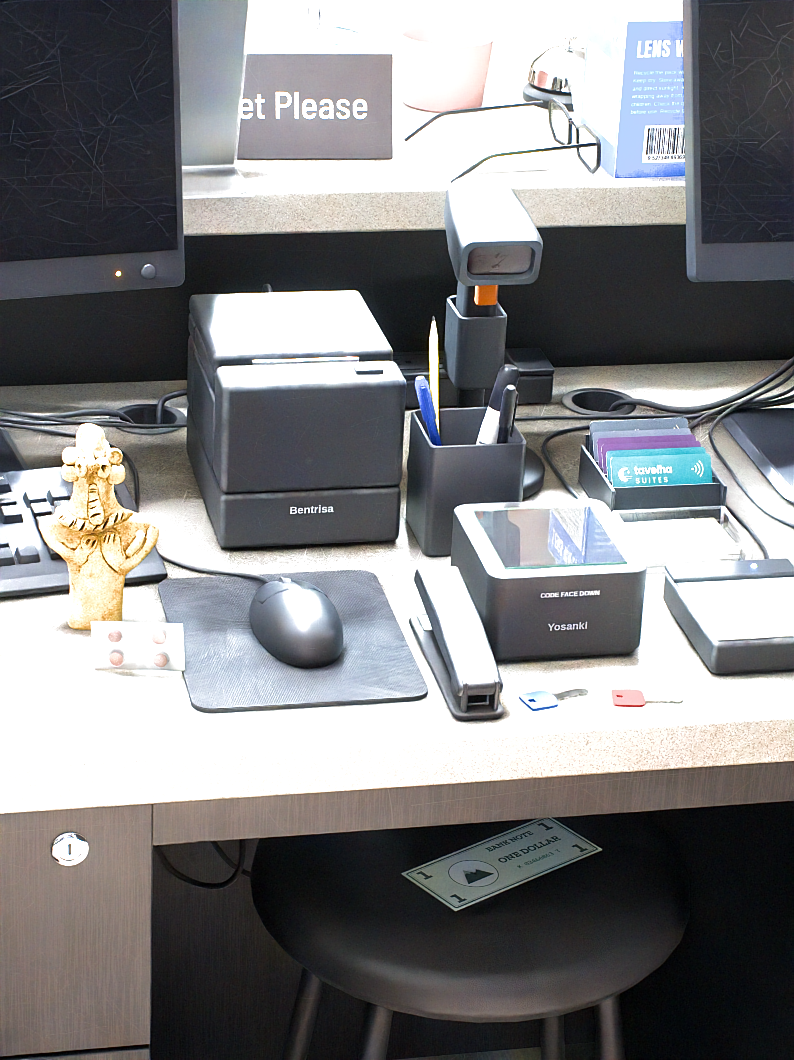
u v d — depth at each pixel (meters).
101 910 1.911
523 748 1.898
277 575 2.095
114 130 2.087
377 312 2.476
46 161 2.075
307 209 2.324
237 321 2.188
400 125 2.507
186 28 2.260
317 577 2.095
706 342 2.558
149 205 2.113
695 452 2.247
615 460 2.220
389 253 2.454
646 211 2.391
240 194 2.306
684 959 2.535
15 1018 1.934
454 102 2.544
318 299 2.245
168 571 2.102
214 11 2.255
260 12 7.375
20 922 1.901
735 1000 2.395
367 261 2.453
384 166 2.388
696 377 2.531
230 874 2.672
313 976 2.311
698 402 2.474
